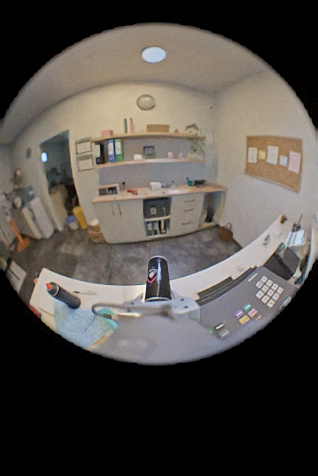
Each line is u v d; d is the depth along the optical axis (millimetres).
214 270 332
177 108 1248
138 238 1518
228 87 750
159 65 599
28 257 554
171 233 1598
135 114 1200
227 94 867
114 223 1345
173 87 1073
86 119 1056
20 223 814
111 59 346
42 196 1264
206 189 1452
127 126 1253
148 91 1064
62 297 99
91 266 1037
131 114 1189
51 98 490
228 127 1202
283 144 390
